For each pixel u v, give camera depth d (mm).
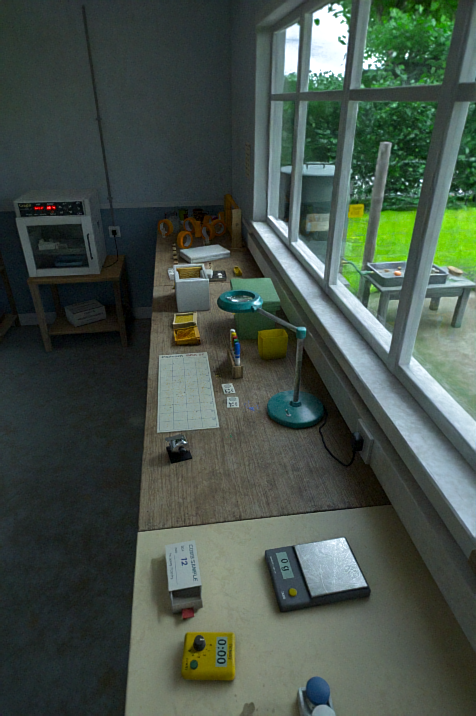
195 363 1675
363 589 883
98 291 3951
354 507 1087
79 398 3023
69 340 3755
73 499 2258
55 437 2674
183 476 1177
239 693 749
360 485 1146
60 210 3089
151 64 3182
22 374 3292
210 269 2491
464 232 6577
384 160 3861
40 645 1659
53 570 1920
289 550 959
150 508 1085
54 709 1487
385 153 3833
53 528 2107
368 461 1137
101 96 3238
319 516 1062
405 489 960
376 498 1109
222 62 3230
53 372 3314
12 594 1830
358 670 778
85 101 3241
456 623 846
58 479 2378
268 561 938
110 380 3214
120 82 3211
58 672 1581
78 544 2030
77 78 3168
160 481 1162
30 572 1913
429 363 3393
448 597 826
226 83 3297
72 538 2058
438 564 851
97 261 3295
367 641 819
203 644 784
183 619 854
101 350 3601
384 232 6616
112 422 2795
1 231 3603
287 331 1908
